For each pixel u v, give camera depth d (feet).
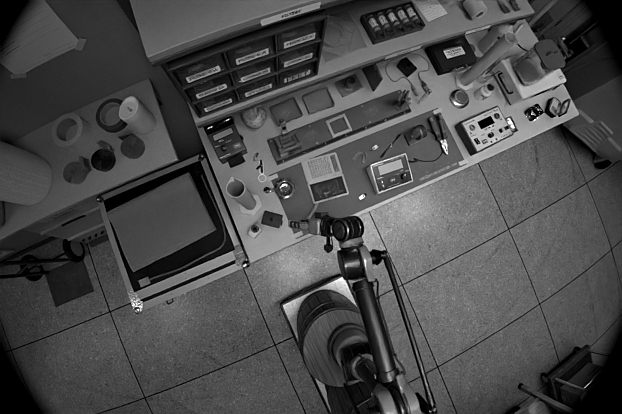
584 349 6.518
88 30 2.248
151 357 6.365
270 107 4.264
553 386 6.310
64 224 5.130
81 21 2.131
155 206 4.736
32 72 2.307
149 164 3.043
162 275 4.604
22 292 6.324
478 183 7.523
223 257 4.729
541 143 7.855
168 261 4.664
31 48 2.073
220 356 6.483
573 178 7.775
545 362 6.927
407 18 2.951
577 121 6.985
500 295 7.119
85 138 2.971
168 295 4.580
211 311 6.621
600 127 6.607
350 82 4.428
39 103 2.698
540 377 6.858
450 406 6.626
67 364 6.167
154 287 4.583
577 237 7.513
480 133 4.298
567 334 7.079
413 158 4.347
